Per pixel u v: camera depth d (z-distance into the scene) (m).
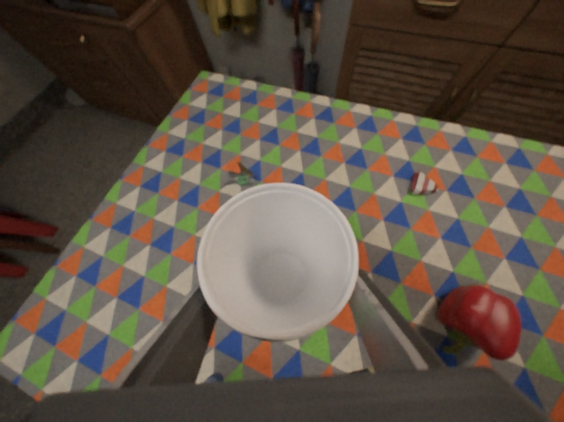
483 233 0.343
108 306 0.340
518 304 0.301
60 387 0.301
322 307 0.091
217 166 0.432
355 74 0.687
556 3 0.408
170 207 0.403
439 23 0.496
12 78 1.562
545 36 0.451
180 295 0.339
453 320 0.262
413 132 0.431
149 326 0.324
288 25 0.941
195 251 0.365
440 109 0.643
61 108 1.772
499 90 0.578
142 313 0.332
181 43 1.047
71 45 1.062
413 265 0.332
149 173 0.438
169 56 1.010
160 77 1.018
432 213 0.362
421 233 0.350
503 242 0.336
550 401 0.259
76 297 0.349
